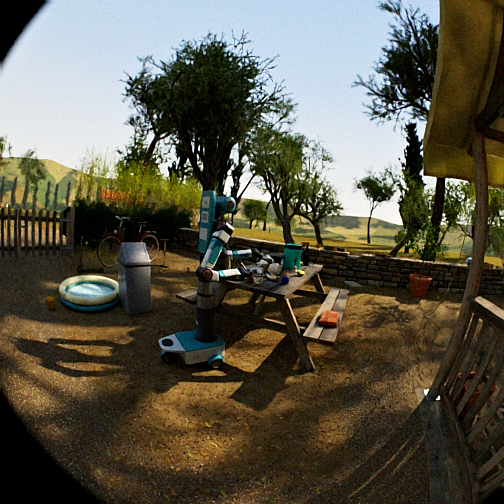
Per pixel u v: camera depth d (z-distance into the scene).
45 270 1.912
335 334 1.603
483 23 0.427
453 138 1.402
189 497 0.282
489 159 1.356
